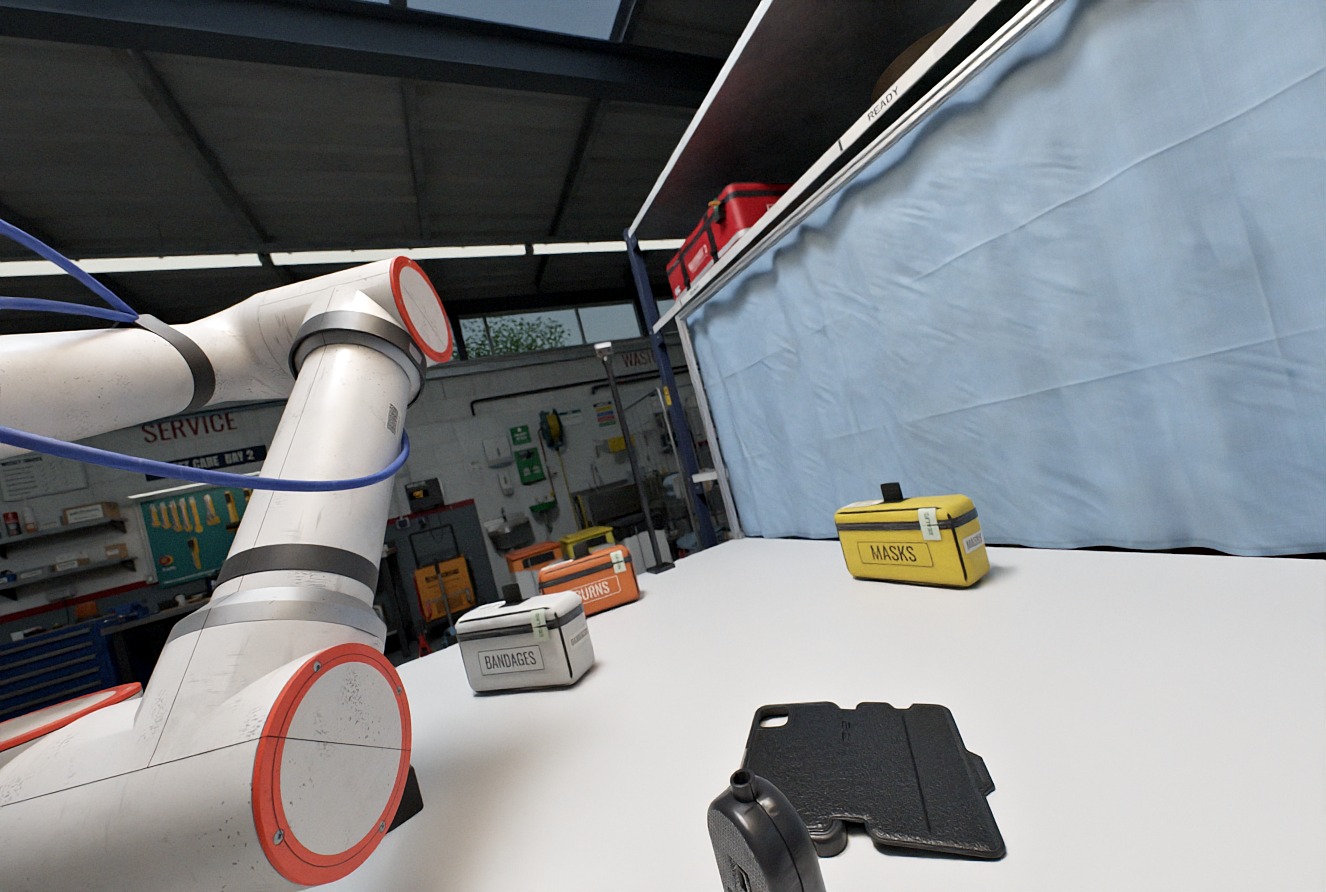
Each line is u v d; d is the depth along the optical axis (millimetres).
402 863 385
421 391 498
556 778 445
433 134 2998
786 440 1136
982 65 619
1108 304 584
